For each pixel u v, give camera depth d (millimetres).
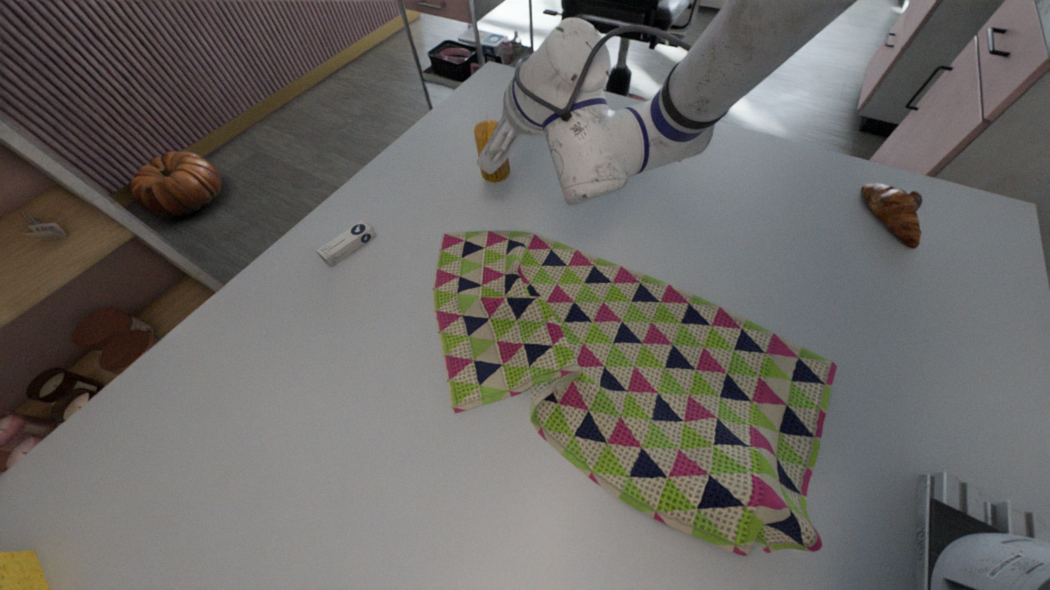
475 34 1348
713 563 458
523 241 733
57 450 562
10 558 465
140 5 1661
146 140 1862
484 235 752
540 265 706
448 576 461
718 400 555
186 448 556
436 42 2718
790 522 418
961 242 700
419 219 787
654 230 745
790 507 427
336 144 2118
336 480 524
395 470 528
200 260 1698
